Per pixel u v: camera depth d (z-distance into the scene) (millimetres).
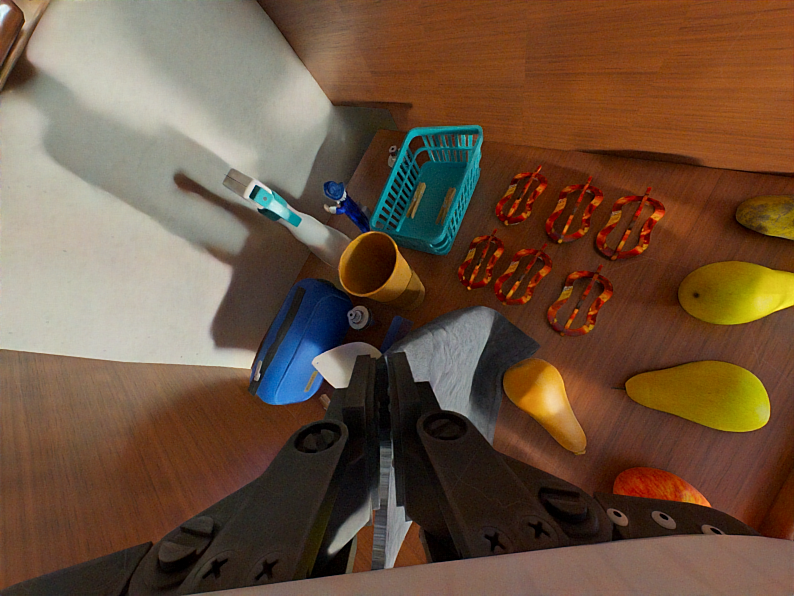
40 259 328
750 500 244
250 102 459
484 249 394
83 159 336
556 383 283
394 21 348
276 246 566
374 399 66
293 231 351
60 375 328
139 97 360
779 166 280
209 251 464
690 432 270
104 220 360
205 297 477
